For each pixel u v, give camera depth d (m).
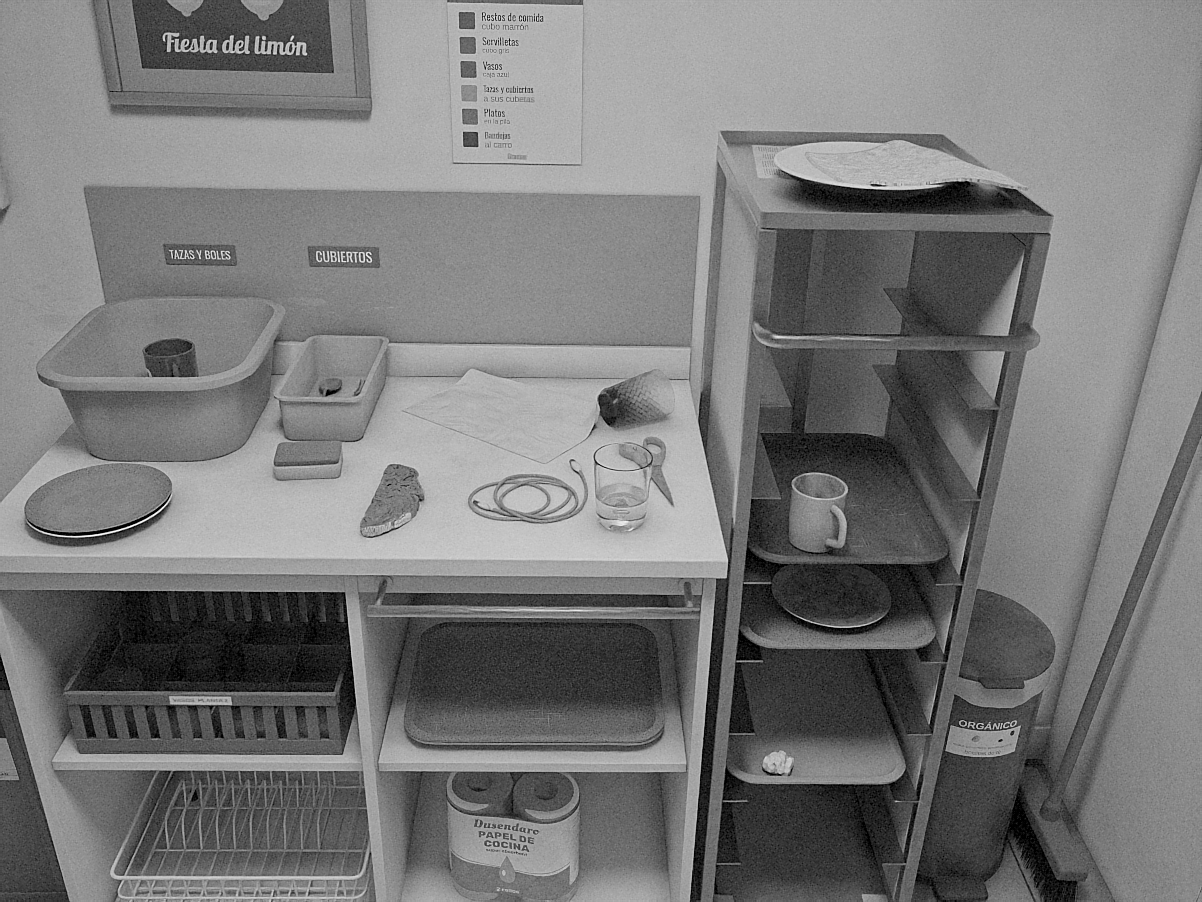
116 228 1.879
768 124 1.825
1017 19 1.757
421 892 1.977
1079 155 1.857
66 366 1.706
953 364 1.602
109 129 1.811
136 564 1.478
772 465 1.902
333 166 1.844
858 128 1.830
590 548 1.510
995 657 1.918
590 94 1.798
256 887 1.946
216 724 1.727
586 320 1.969
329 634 1.970
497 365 1.994
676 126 1.824
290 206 1.867
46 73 1.769
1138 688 2.035
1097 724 2.191
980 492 1.541
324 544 1.505
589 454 1.751
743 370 1.577
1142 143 1.849
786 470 1.887
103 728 1.682
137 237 1.887
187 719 1.677
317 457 1.656
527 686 1.851
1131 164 1.865
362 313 1.956
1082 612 2.261
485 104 1.800
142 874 1.964
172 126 1.810
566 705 1.812
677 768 1.717
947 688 1.691
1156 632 1.975
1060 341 2.009
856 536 1.704
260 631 1.966
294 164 1.841
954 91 1.806
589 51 1.768
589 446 1.775
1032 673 1.912
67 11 1.728
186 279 1.922
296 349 1.973
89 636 1.822
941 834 2.076
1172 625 1.923
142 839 1.971
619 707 1.810
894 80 1.796
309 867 2.016
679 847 1.822
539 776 1.924
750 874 2.153
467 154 1.836
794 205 1.446
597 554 1.497
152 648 1.857
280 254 1.905
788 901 2.099
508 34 1.752
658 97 1.802
